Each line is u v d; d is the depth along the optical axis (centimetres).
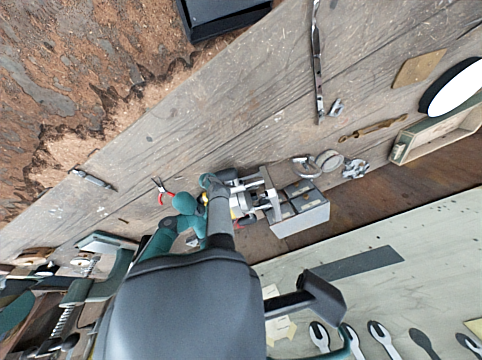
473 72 35.4
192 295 5.2
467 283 37.2
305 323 47.1
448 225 44.6
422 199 52.8
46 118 95.4
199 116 34.0
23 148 105.6
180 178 46.4
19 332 96.0
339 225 60.8
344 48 29.7
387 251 47.7
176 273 5.8
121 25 73.6
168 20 75.3
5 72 77.6
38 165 116.5
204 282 5.5
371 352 38.0
